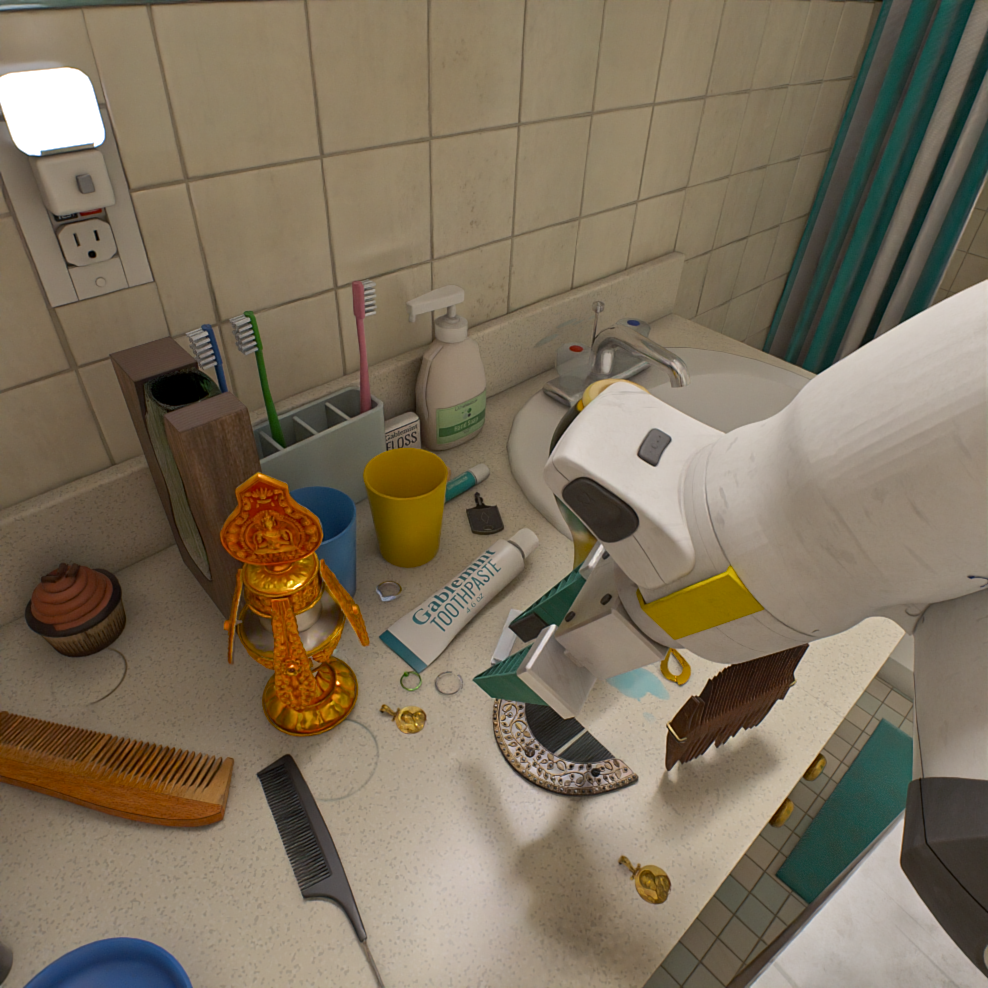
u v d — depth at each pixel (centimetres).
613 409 28.0
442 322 63.9
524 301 78.0
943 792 18.8
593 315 85.1
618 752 45.3
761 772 44.5
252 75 45.8
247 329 49.2
